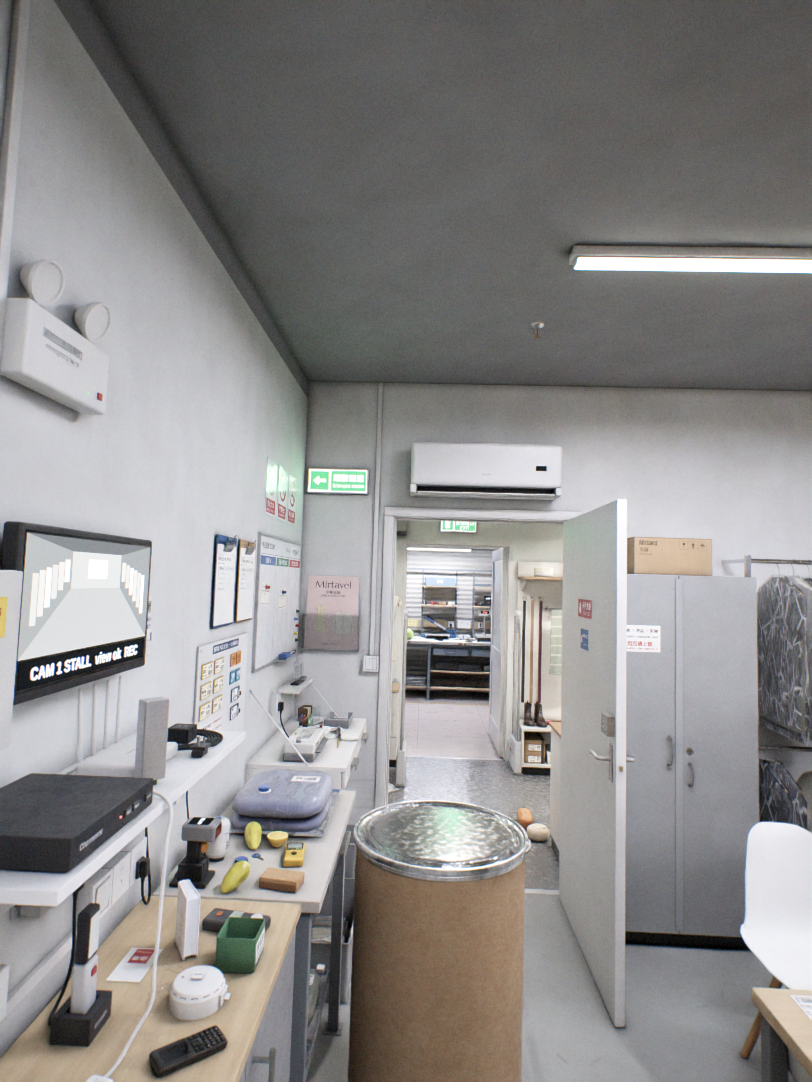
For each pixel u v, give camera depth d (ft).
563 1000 8.626
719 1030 8.134
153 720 3.889
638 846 9.997
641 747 10.110
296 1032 5.458
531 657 20.014
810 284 7.832
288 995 5.002
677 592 10.264
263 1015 4.175
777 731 11.543
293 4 4.216
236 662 7.885
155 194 5.317
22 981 3.787
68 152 4.040
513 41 4.451
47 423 3.899
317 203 6.454
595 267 7.210
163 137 5.441
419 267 7.709
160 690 5.706
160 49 4.613
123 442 4.880
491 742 22.417
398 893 6.061
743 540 11.824
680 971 9.361
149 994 4.082
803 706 9.952
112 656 4.380
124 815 3.231
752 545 11.811
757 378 11.361
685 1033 8.060
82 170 4.206
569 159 5.668
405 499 12.092
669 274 7.691
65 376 3.794
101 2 4.246
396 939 6.032
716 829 9.978
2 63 3.405
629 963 9.520
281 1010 4.749
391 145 5.557
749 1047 7.612
